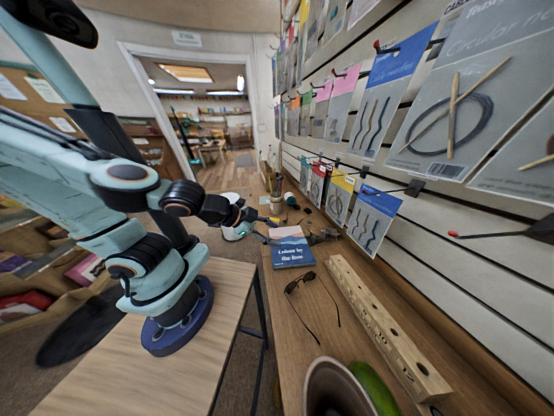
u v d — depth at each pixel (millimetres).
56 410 398
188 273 407
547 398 303
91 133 294
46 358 1140
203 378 384
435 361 368
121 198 176
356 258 562
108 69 2084
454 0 309
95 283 1071
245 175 4030
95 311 1262
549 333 278
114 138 306
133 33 1984
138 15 1882
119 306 368
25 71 2041
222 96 7232
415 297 424
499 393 346
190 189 205
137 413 369
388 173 416
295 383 338
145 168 193
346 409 300
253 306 1183
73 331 1215
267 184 1074
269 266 547
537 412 316
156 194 189
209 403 359
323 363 292
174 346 413
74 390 414
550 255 257
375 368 353
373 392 285
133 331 477
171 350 416
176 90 5924
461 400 336
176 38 2032
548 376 293
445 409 319
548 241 254
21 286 938
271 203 795
